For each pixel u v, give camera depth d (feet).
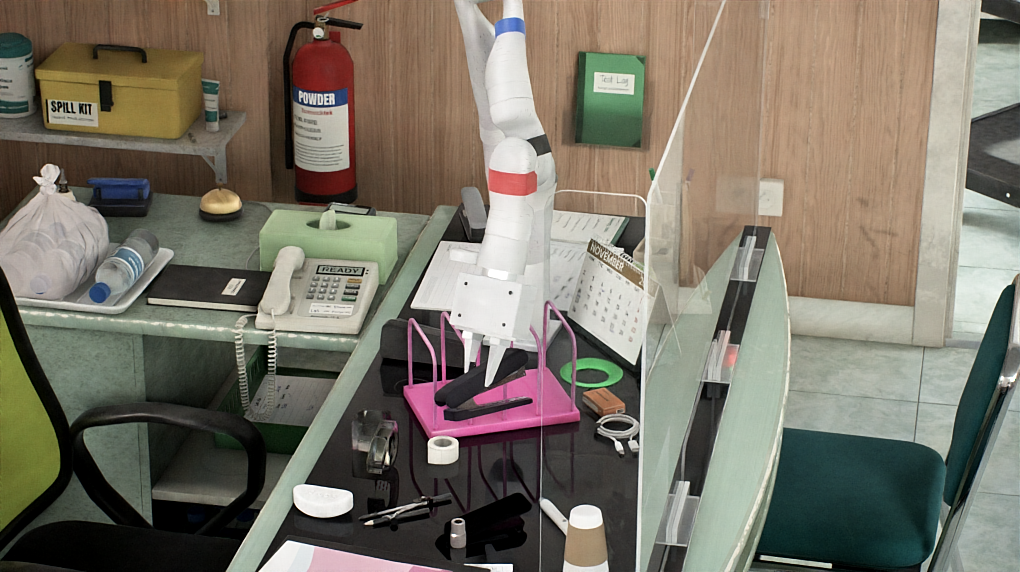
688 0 19.473
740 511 12.820
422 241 15.886
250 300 15.033
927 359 20.029
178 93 19.778
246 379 16.501
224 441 15.887
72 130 20.047
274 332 14.753
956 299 21.058
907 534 14.520
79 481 15.491
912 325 20.193
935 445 18.727
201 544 14.468
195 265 15.622
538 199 14.066
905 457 15.327
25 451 14.368
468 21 13.314
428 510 12.707
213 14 20.202
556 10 19.705
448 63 20.038
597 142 19.881
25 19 20.563
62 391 15.261
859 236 19.980
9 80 20.172
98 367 15.150
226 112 20.480
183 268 15.445
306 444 13.432
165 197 16.604
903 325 20.207
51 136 19.990
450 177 20.423
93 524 14.680
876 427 18.974
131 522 14.815
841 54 19.420
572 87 19.926
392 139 20.391
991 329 14.632
